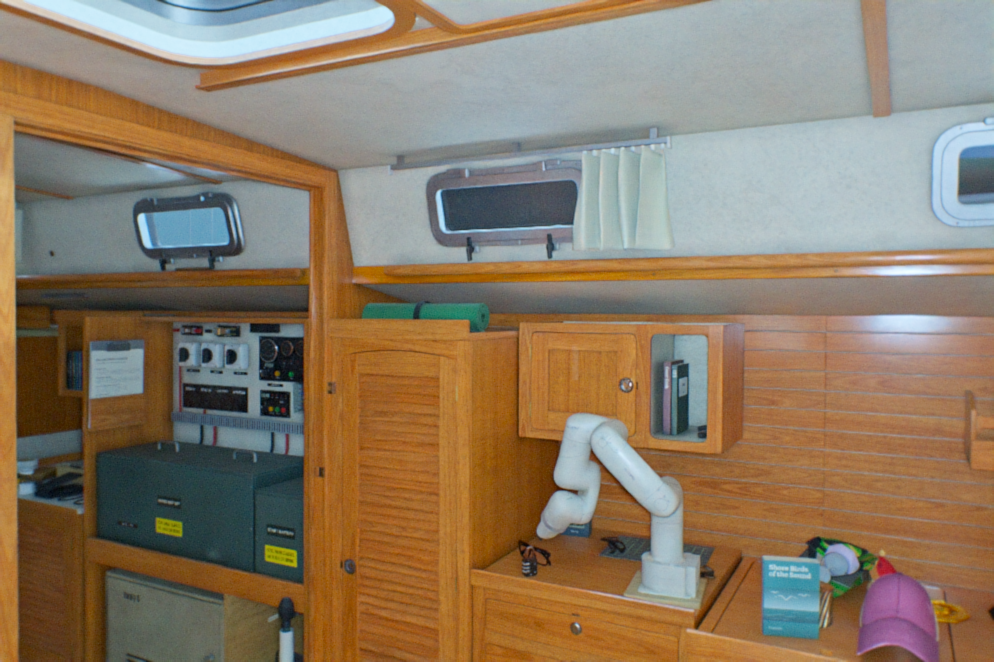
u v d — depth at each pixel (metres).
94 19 1.284
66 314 3.498
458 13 1.162
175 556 2.640
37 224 3.065
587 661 1.945
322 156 2.158
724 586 2.117
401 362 2.177
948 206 1.603
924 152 1.619
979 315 2.034
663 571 1.926
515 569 2.150
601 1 1.103
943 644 1.724
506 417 2.272
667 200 1.798
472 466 2.096
